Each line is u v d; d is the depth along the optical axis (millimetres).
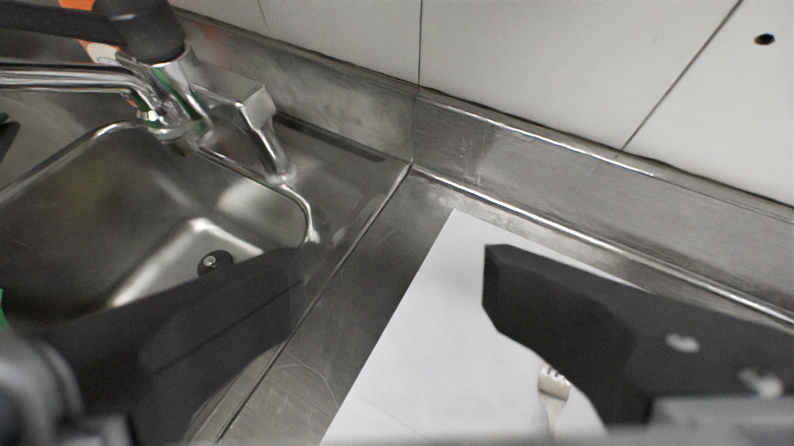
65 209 473
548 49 247
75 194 477
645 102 242
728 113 222
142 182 552
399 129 376
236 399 278
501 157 331
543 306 88
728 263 295
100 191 504
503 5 239
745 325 58
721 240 281
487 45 267
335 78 363
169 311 67
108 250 548
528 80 273
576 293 76
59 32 237
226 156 438
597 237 349
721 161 247
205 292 77
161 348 60
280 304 98
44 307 498
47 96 512
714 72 209
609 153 279
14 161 439
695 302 316
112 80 277
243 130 339
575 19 224
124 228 556
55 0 552
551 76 261
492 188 373
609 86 246
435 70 309
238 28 395
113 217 534
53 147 452
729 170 250
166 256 631
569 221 353
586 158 284
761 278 290
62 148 451
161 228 616
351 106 387
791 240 251
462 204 382
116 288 579
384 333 305
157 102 314
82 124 476
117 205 533
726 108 220
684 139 248
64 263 499
